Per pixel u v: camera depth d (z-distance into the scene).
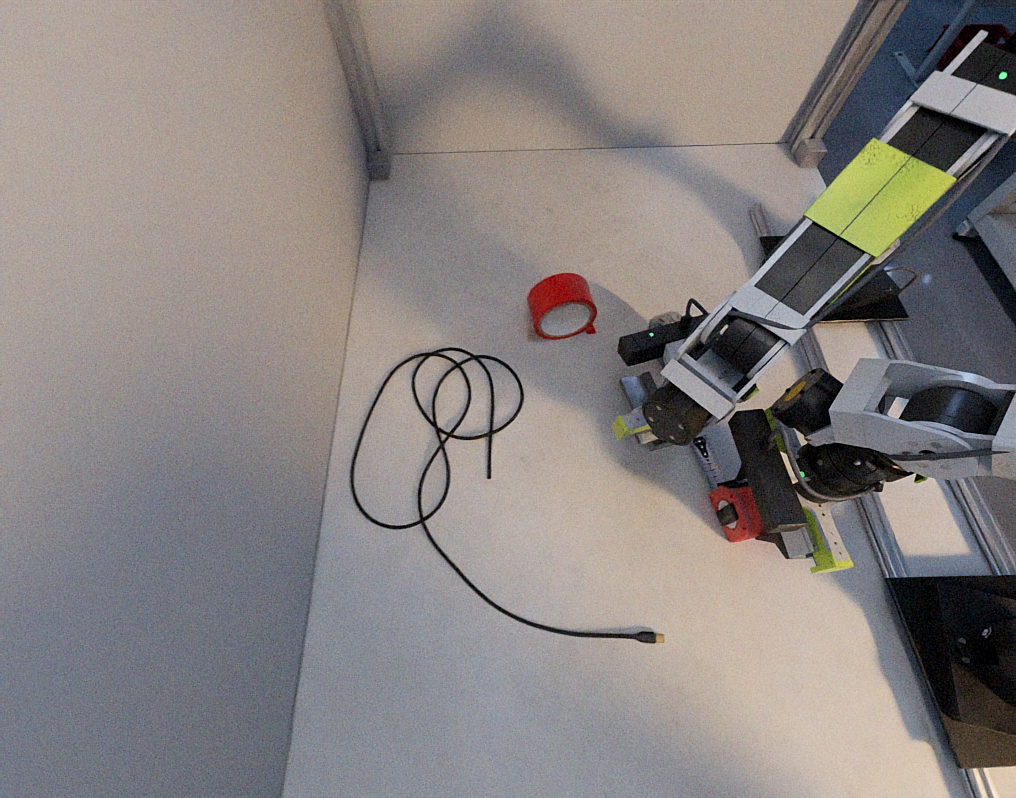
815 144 0.909
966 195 2.004
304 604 0.571
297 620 0.550
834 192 0.395
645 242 0.848
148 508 0.326
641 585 0.590
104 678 0.288
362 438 0.683
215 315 0.409
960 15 2.117
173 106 0.365
